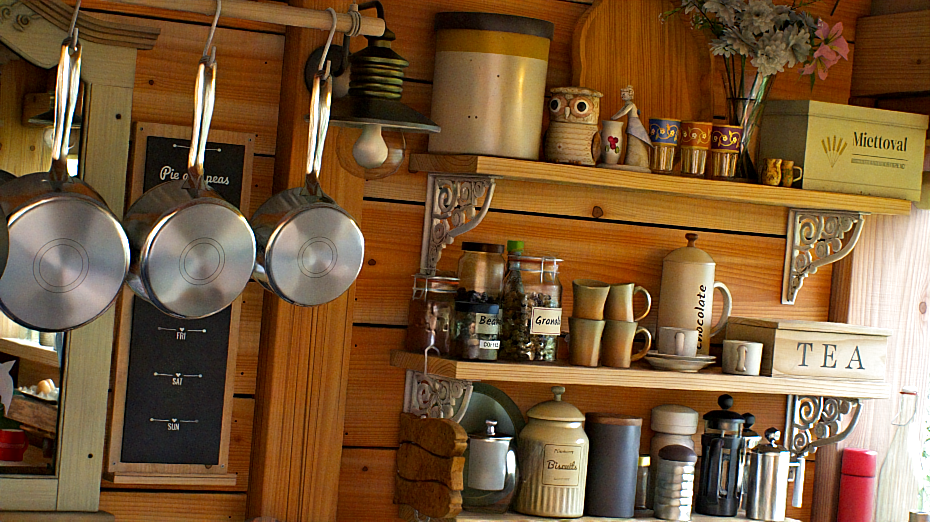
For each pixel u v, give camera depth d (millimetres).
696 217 3993
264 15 3058
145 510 3515
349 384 3674
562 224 3857
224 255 3027
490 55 3550
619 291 3708
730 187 3755
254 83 3565
